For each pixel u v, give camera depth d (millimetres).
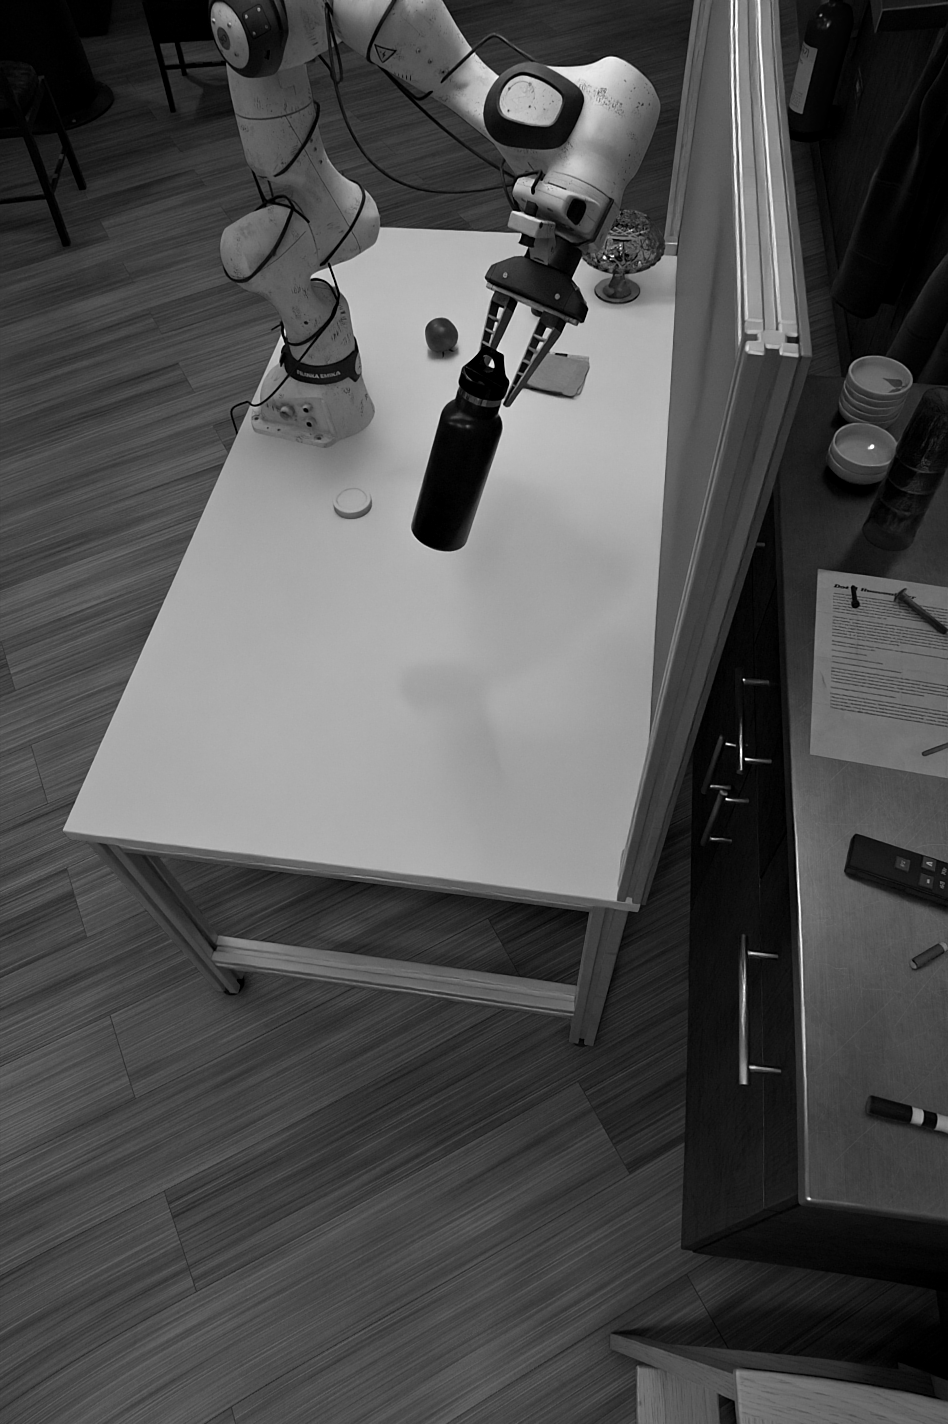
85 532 2617
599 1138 1690
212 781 1279
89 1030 1836
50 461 2793
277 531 1544
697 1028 1590
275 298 1444
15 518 2661
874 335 2549
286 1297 1567
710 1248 1405
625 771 1260
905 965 945
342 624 1427
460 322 1848
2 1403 1506
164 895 1455
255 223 1363
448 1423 1459
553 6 4602
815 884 998
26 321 3219
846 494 1323
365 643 1404
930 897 976
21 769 2185
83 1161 1700
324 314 1488
